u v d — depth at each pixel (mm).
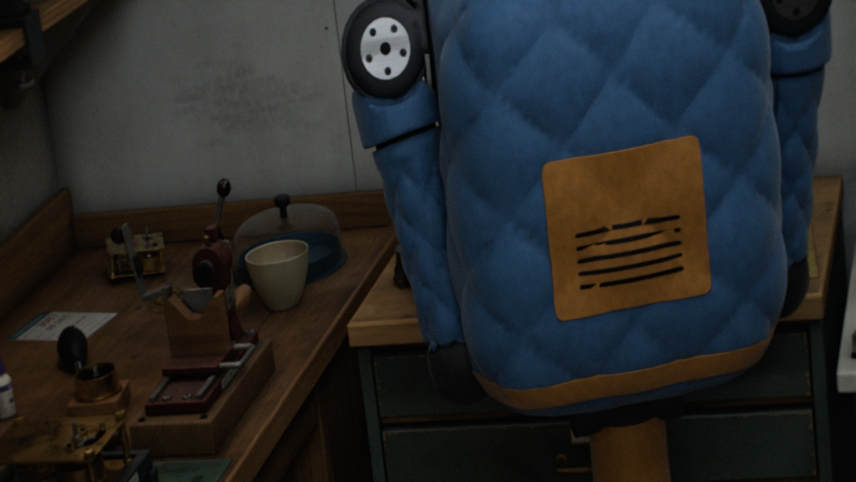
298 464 3240
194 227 3665
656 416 2647
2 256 3461
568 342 2470
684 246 2457
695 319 2476
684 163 2432
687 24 2413
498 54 2405
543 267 2450
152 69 3637
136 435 2851
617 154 2422
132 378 3131
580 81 2406
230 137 3634
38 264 3587
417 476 3187
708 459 3066
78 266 3646
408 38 2530
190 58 3615
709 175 2441
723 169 2446
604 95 2414
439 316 2576
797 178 2643
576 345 2472
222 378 2908
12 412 3064
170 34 3612
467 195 2455
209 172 3660
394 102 2544
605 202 2436
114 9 3626
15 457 2615
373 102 2543
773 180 2480
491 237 2455
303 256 3267
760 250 2476
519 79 2406
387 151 2549
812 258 3066
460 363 2580
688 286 2464
